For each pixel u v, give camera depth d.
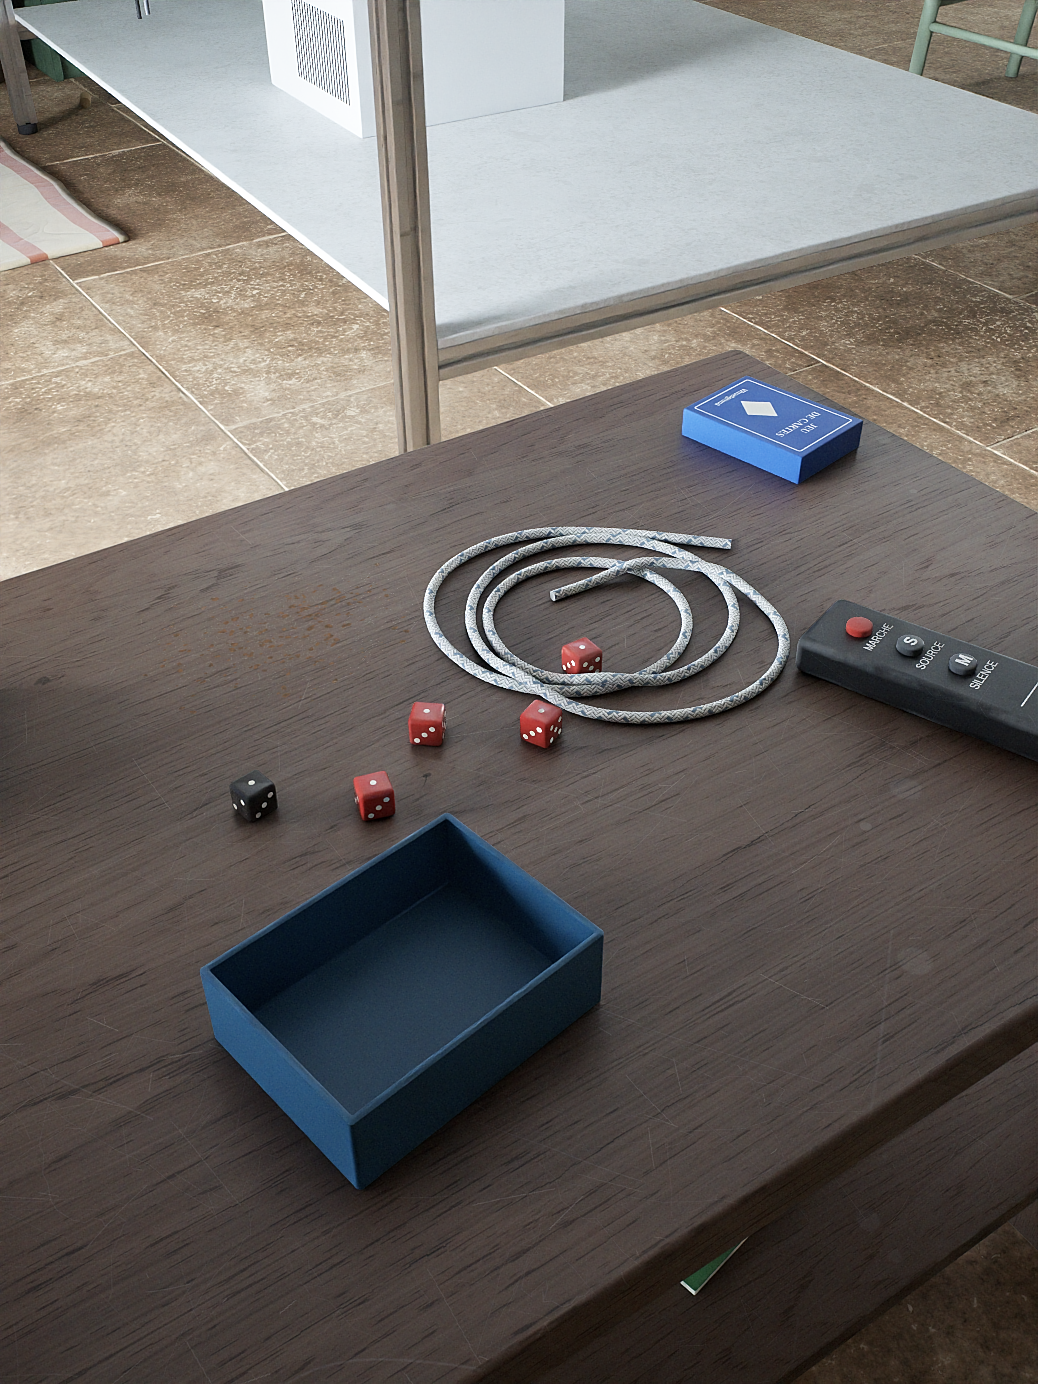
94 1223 0.465
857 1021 0.528
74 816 0.620
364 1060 0.512
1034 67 3.223
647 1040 0.521
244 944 0.508
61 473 1.781
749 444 0.855
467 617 0.726
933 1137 0.851
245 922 0.569
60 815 0.620
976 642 0.715
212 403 1.930
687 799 0.625
